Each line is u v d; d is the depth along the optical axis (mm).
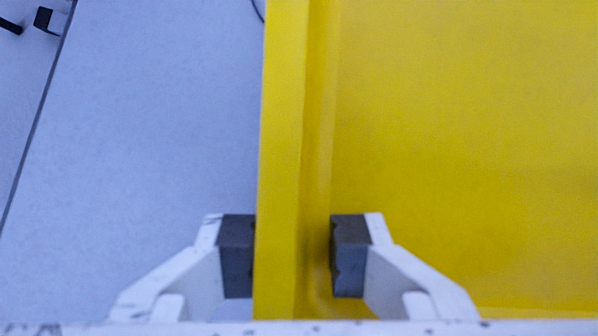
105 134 170
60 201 170
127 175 168
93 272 167
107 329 63
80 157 170
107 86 171
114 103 170
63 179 170
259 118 166
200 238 98
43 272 169
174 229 166
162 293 81
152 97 169
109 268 167
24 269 169
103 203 168
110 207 168
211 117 167
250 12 168
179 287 85
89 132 170
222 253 97
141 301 77
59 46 576
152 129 169
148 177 168
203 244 96
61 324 64
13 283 169
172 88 169
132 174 168
